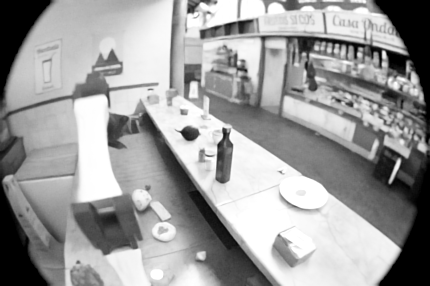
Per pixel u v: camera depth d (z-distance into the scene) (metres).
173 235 0.672
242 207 0.603
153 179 1.015
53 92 1.506
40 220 1.120
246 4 10.727
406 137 2.195
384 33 1.942
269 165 0.849
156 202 0.834
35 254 1.017
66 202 1.193
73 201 0.762
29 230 0.854
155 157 1.231
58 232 1.243
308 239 0.402
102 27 1.507
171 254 0.604
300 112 4.879
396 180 2.447
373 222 1.672
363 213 1.857
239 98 6.437
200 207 0.834
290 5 11.746
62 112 1.649
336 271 0.344
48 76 1.402
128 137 1.497
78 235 0.590
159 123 1.280
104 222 0.254
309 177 2.683
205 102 1.377
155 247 0.623
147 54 1.881
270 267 0.394
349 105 3.706
